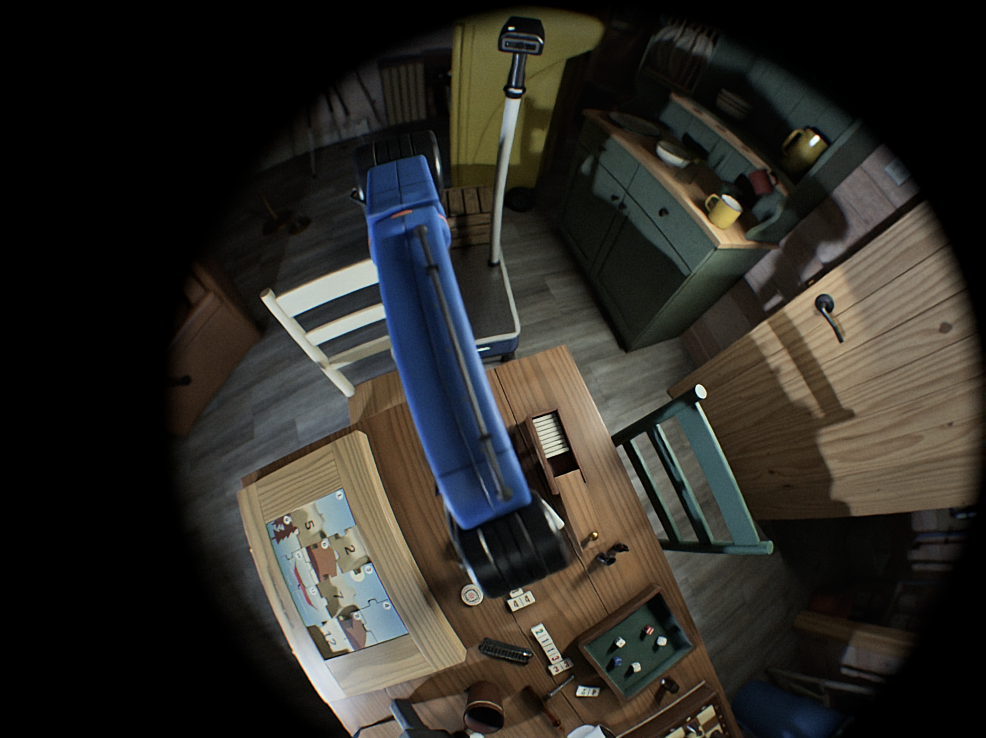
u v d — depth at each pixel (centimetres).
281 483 38.7
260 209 122.7
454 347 21.2
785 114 55.8
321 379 114.0
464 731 37.1
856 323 60.0
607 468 61.0
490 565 21.5
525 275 157.1
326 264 128.6
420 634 39.1
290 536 36.7
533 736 40.1
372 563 40.9
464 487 21.5
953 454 44.1
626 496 60.3
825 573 156.9
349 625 35.6
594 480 59.6
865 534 153.8
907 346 48.6
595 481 59.6
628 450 78.6
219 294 67.5
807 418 92.4
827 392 80.1
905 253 37.9
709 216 77.7
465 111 98.9
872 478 75.2
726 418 131.1
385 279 20.2
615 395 149.7
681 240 90.7
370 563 40.5
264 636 70.0
